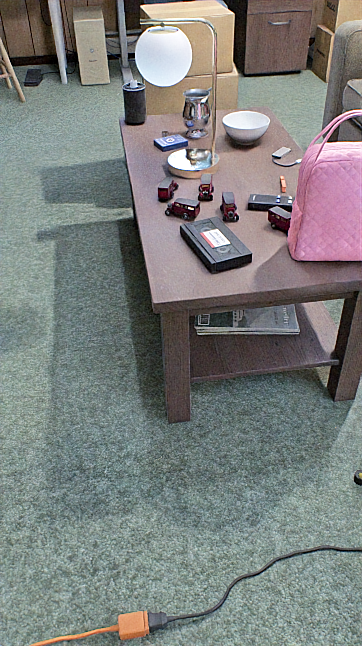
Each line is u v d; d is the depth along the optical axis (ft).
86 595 3.760
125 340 5.705
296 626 3.578
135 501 4.293
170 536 4.067
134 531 4.104
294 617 3.620
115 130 9.991
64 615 3.664
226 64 6.956
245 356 4.820
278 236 4.551
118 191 8.201
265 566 3.858
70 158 9.125
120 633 3.485
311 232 4.077
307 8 11.311
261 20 11.325
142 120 6.439
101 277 6.558
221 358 4.808
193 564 3.904
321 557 3.921
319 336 4.993
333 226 4.037
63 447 4.699
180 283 4.092
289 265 4.234
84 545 4.031
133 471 4.501
